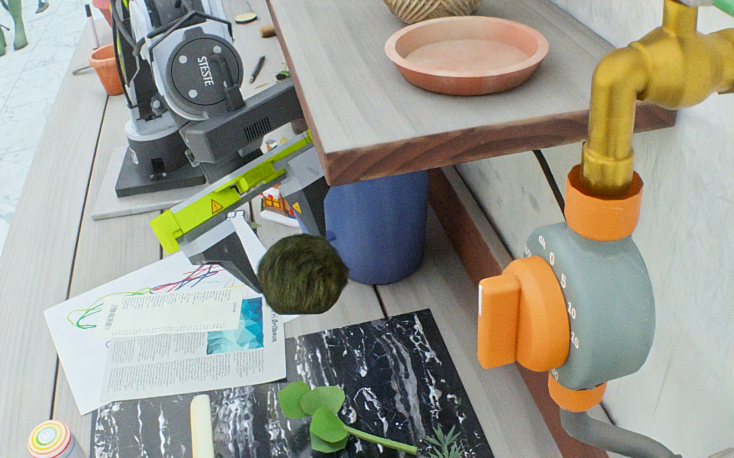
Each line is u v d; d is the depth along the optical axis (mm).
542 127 385
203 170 633
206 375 775
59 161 1218
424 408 716
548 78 417
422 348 784
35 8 5444
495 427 690
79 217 1062
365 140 371
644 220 475
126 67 924
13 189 2941
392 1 486
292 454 682
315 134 393
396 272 866
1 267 973
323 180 676
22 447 702
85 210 1075
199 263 621
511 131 382
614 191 296
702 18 357
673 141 418
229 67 559
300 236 655
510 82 397
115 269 946
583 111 385
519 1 535
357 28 508
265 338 816
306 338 811
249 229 968
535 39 425
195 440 530
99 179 1149
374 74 438
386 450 678
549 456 655
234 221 979
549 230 331
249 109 548
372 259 848
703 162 390
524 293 321
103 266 954
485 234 790
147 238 999
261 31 1590
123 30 688
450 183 880
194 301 877
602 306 305
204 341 819
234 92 549
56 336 843
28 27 4996
